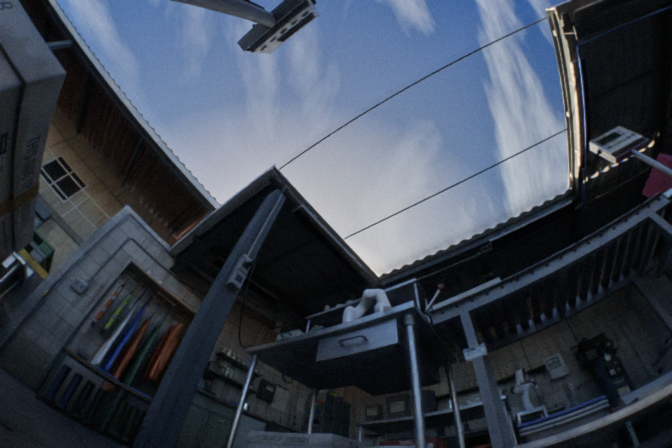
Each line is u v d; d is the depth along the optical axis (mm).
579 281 4015
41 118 200
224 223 2910
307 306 4510
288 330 4966
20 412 424
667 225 608
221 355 3329
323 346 1195
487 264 3787
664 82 1554
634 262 918
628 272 936
